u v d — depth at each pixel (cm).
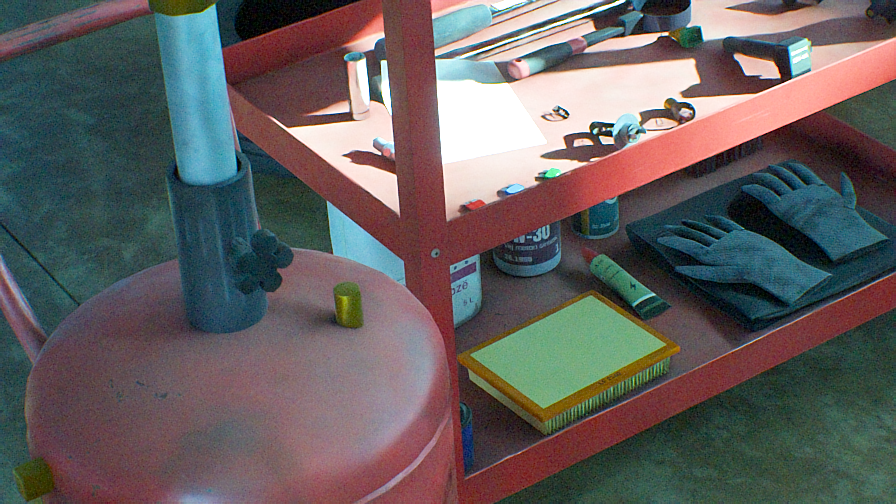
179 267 169.3
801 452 254.6
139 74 349.1
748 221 276.1
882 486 248.3
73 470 155.3
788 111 231.7
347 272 169.2
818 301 261.0
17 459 262.8
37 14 370.9
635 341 249.4
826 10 254.8
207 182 153.2
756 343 246.7
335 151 233.0
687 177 288.0
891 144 315.1
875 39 247.7
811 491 248.3
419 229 207.2
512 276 269.9
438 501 164.4
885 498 246.4
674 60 246.3
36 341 172.0
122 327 162.3
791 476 250.9
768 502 247.1
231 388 154.9
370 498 155.7
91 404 157.3
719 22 253.9
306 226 305.4
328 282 166.1
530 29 251.2
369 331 161.5
